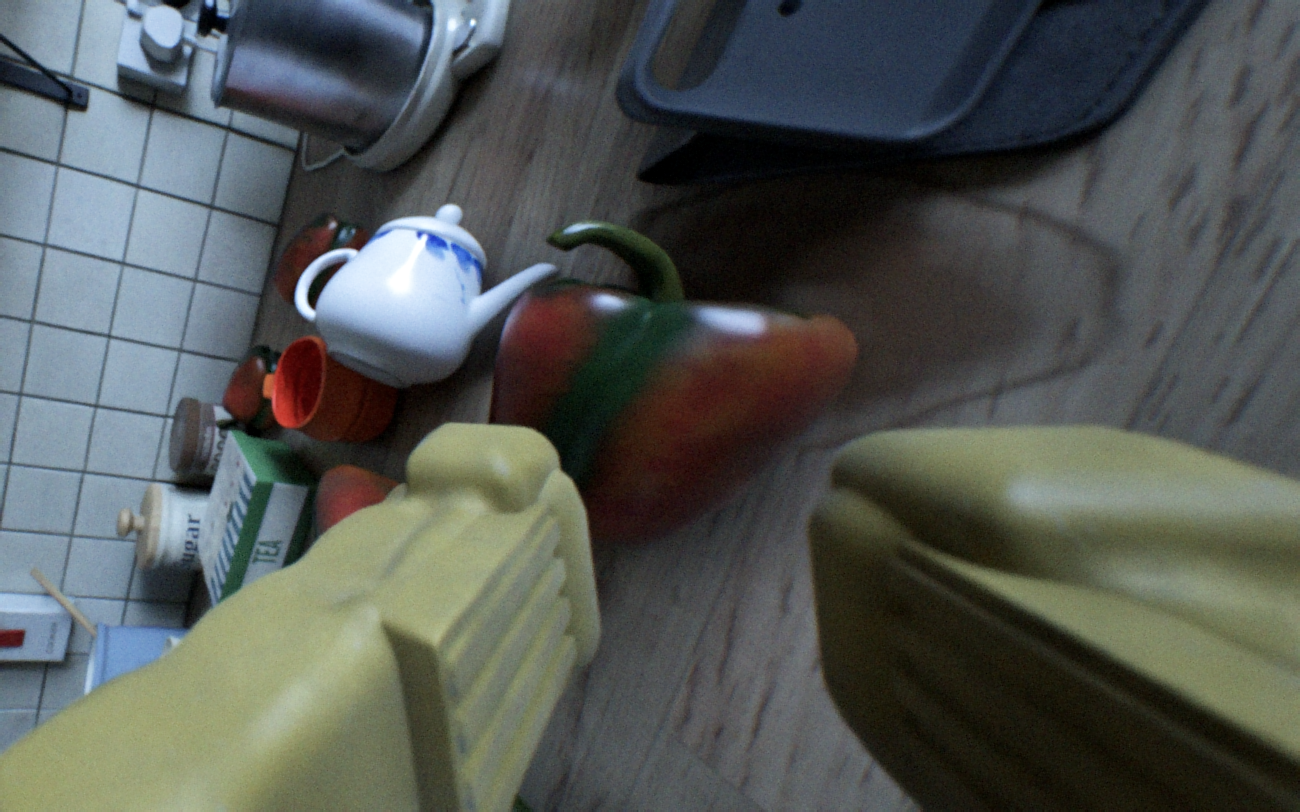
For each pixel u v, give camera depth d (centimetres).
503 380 15.4
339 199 44.9
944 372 11.0
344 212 43.3
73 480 61.9
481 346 24.7
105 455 62.1
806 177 13.9
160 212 57.1
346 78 29.6
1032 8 10.1
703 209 16.3
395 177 35.9
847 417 12.3
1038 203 10.3
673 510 12.3
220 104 31.2
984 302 10.7
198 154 56.7
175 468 52.8
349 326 23.3
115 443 62.1
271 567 39.0
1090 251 9.6
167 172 56.3
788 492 13.1
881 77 11.6
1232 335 8.3
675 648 14.9
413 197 33.2
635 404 11.9
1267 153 8.3
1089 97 9.7
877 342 12.0
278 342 53.7
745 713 13.2
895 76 11.5
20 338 56.7
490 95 27.5
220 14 30.3
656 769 14.8
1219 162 8.6
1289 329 7.9
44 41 50.9
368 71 29.4
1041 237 10.2
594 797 16.2
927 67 11.3
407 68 29.6
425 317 21.5
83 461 61.7
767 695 12.8
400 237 23.6
